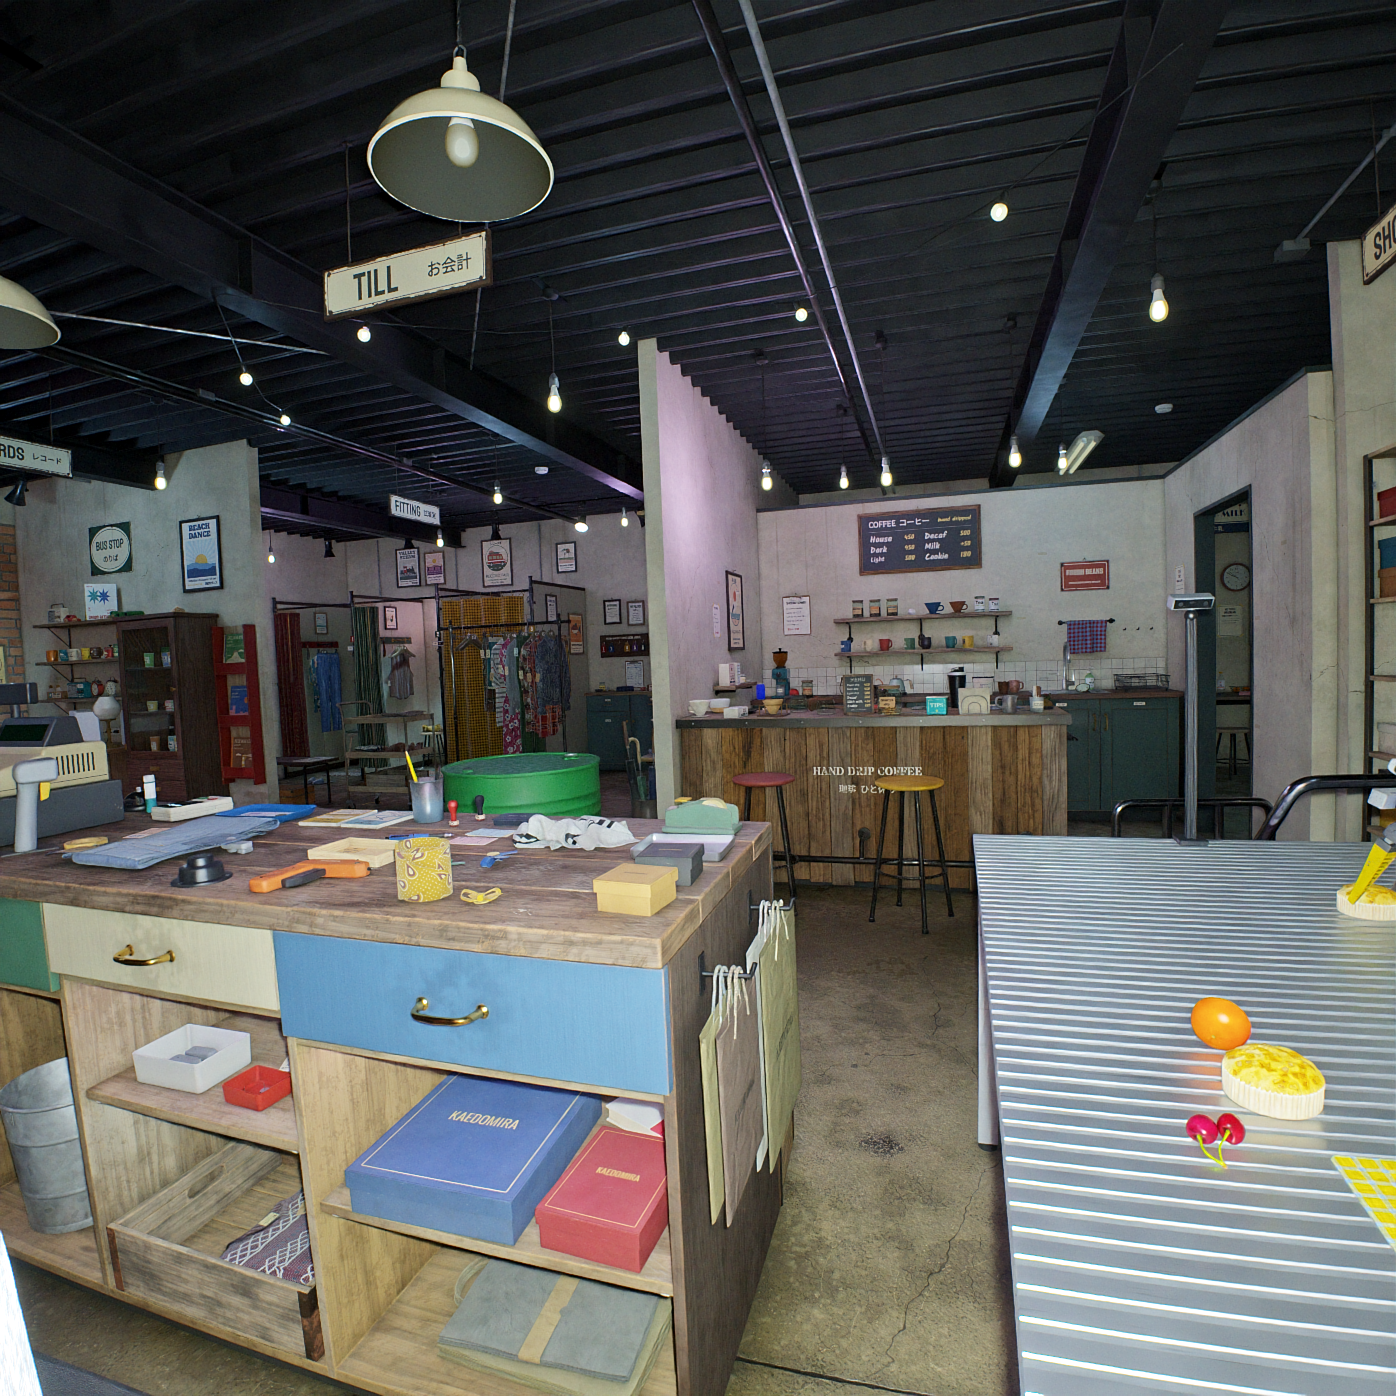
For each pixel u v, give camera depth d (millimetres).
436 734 9448
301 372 4285
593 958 994
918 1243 1596
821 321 3643
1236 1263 551
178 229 2527
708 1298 1124
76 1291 1487
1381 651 3107
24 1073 1643
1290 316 3872
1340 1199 604
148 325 3337
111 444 5274
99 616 5791
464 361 4082
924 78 2138
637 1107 1429
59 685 5971
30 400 4214
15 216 2489
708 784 4271
